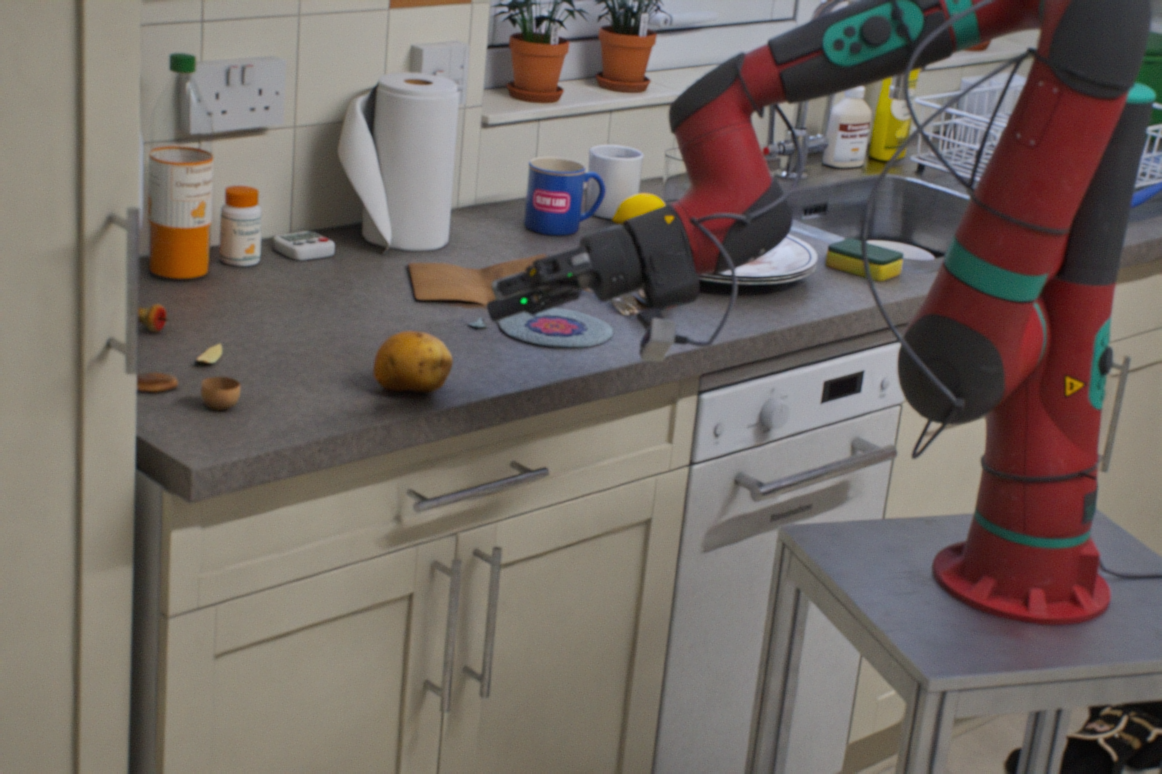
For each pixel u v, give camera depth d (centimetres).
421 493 237.5
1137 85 225.6
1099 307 230.7
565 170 300.5
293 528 225.6
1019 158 207.9
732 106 219.7
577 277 216.2
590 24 329.0
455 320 257.9
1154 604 245.7
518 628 257.3
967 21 217.0
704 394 265.9
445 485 239.8
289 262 273.4
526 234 296.0
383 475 232.3
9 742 212.7
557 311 263.5
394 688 245.3
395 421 224.9
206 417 220.7
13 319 196.3
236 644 224.5
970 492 321.0
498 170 308.3
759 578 287.9
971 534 244.5
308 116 280.7
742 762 300.3
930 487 312.6
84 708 216.9
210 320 249.4
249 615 224.4
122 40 193.5
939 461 311.9
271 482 215.6
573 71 329.0
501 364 244.6
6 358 197.2
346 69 282.5
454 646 242.4
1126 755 346.6
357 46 282.5
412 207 280.8
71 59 191.5
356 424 222.8
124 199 199.4
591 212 299.7
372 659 241.0
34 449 202.8
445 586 244.3
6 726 211.8
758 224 218.9
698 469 270.2
